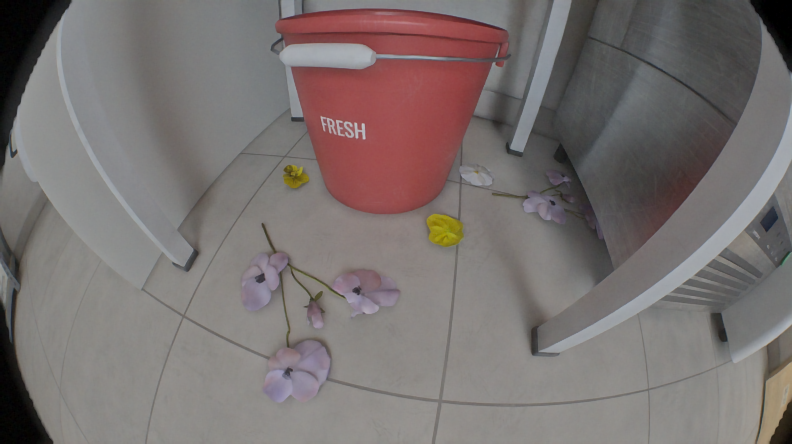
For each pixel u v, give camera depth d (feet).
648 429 0.544
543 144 1.807
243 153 1.385
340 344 0.785
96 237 0.454
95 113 0.239
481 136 1.716
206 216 1.044
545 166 1.591
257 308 0.777
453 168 1.423
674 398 0.606
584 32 1.122
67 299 0.480
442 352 0.803
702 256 0.245
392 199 1.058
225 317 0.767
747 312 0.506
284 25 0.478
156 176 0.762
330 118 0.734
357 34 0.472
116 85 0.365
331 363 0.740
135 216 0.530
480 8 1.221
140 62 0.432
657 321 0.894
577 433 0.601
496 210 1.247
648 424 0.560
